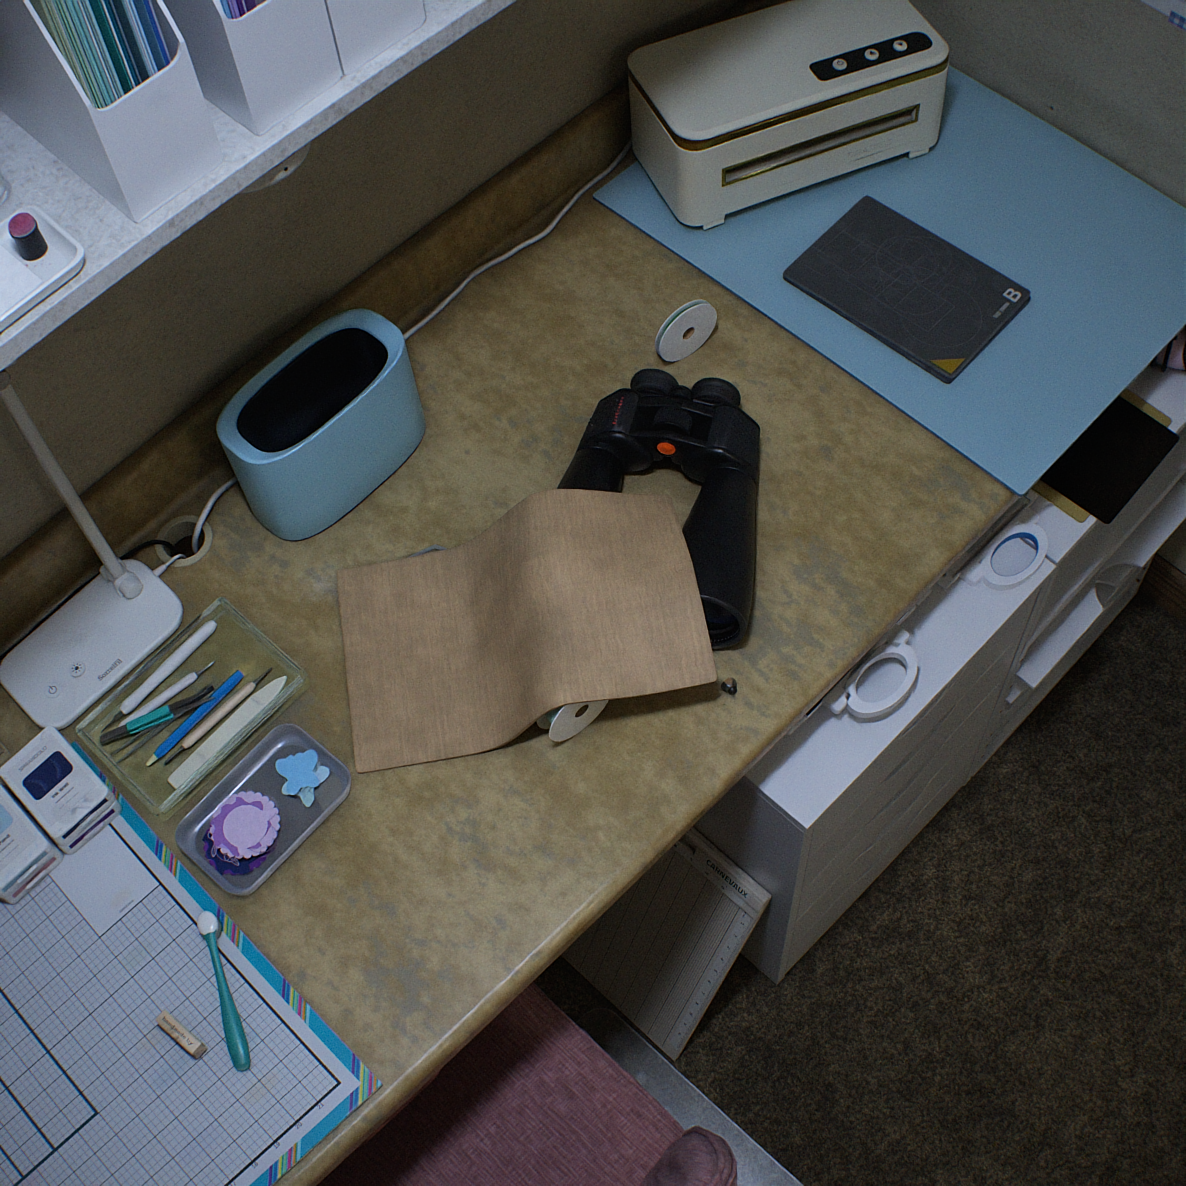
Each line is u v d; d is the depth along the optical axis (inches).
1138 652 87.20
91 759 56.55
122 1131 49.37
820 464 60.95
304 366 59.35
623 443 59.19
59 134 37.58
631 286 65.98
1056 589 71.13
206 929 51.96
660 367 63.75
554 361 64.24
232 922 52.89
